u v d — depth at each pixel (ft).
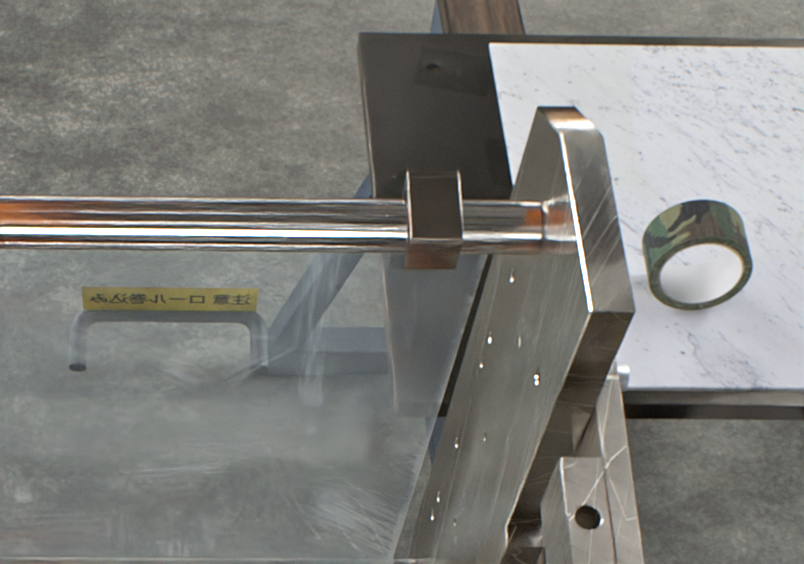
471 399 3.329
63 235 2.699
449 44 6.706
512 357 2.947
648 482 8.182
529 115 6.453
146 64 9.904
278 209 2.703
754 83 6.599
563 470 2.591
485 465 3.184
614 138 6.389
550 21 10.238
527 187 2.836
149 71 9.868
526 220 2.711
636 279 5.958
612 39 6.751
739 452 8.307
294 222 2.700
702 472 8.227
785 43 6.765
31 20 10.113
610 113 6.473
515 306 2.925
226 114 9.665
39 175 9.328
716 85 6.586
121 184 9.304
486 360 3.180
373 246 2.724
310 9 10.244
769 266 6.013
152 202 2.703
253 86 9.814
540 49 6.686
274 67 9.918
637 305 5.884
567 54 6.672
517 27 6.901
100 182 9.309
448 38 6.728
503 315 3.026
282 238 2.710
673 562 7.908
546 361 2.690
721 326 5.836
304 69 9.915
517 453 2.902
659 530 8.014
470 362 3.342
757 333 5.821
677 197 6.209
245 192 9.293
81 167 9.375
